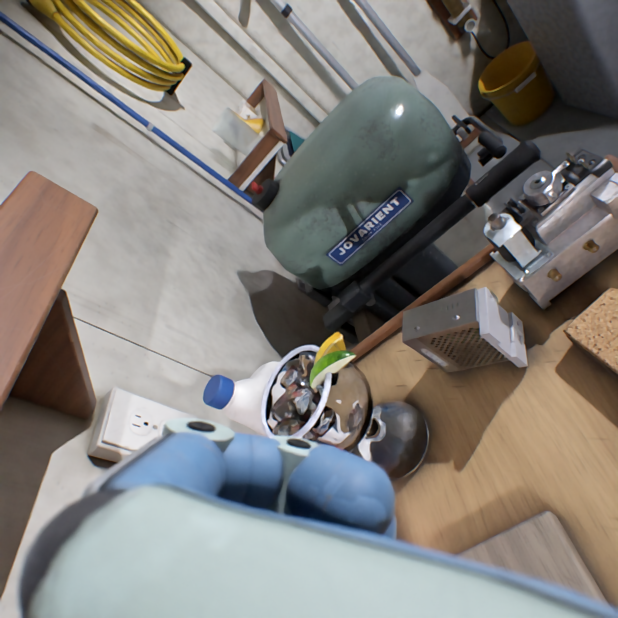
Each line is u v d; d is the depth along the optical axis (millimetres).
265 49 1897
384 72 2023
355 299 781
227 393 473
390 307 950
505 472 423
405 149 661
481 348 462
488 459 442
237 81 1968
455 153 709
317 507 64
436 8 1862
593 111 1683
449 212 693
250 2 1776
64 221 376
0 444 427
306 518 66
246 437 70
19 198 355
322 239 738
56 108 858
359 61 1978
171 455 53
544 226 424
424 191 702
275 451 70
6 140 700
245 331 850
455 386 510
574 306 449
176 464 51
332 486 64
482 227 1451
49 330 405
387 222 720
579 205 417
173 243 859
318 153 761
